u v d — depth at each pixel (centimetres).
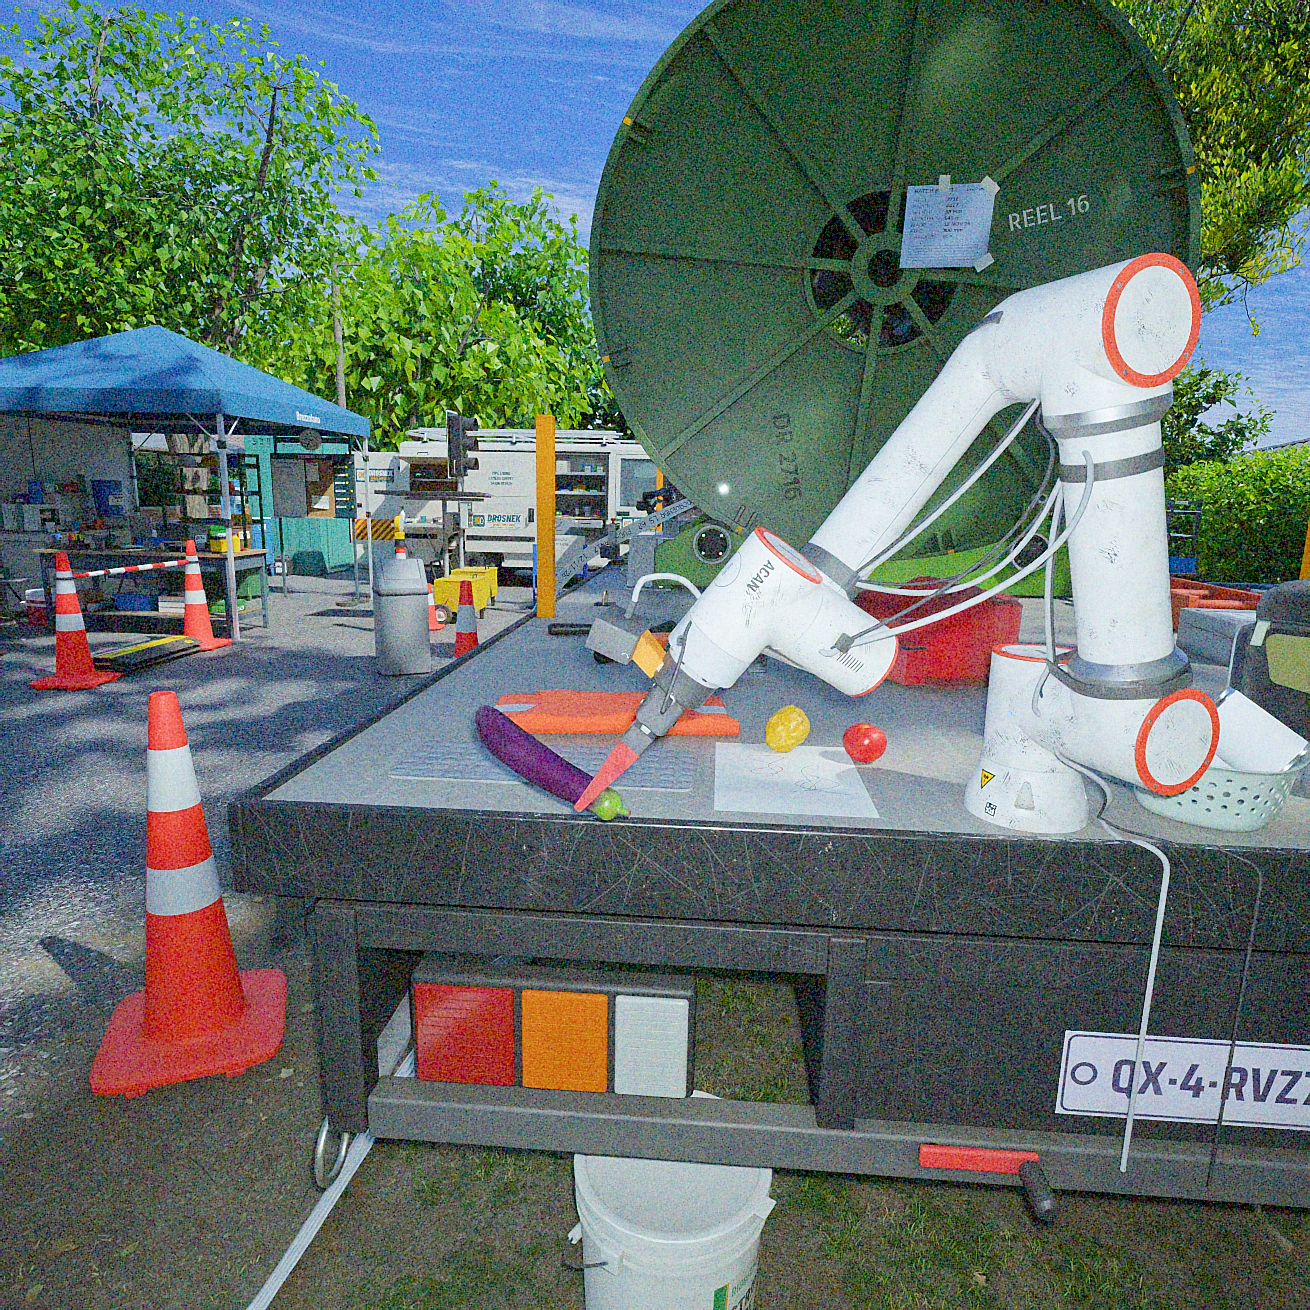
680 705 81.0
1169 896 96.7
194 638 682.4
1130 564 83.8
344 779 115.8
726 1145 114.5
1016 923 98.7
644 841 100.2
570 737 137.6
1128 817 107.8
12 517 827.5
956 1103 114.0
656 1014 112.6
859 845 98.3
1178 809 105.0
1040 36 312.4
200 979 200.7
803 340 334.1
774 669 194.0
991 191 317.9
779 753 131.3
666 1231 116.8
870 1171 113.6
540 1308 143.3
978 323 90.5
